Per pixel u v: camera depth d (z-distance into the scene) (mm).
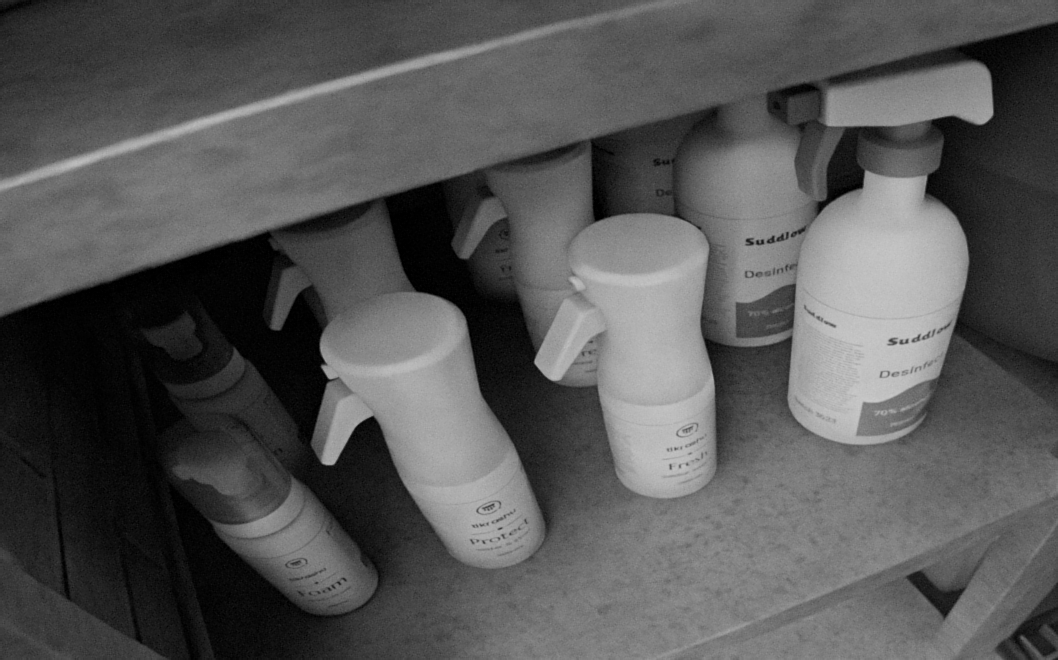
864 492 479
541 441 543
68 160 139
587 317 378
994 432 496
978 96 344
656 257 357
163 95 153
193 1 196
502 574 474
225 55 163
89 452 486
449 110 156
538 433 548
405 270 696
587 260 362
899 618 775
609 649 430
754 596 441
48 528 382
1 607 229
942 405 517
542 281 495
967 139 598
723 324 563
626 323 377
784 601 436
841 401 472
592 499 504
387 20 164
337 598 449
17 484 375
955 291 406
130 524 488
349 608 462
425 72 149
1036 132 539
